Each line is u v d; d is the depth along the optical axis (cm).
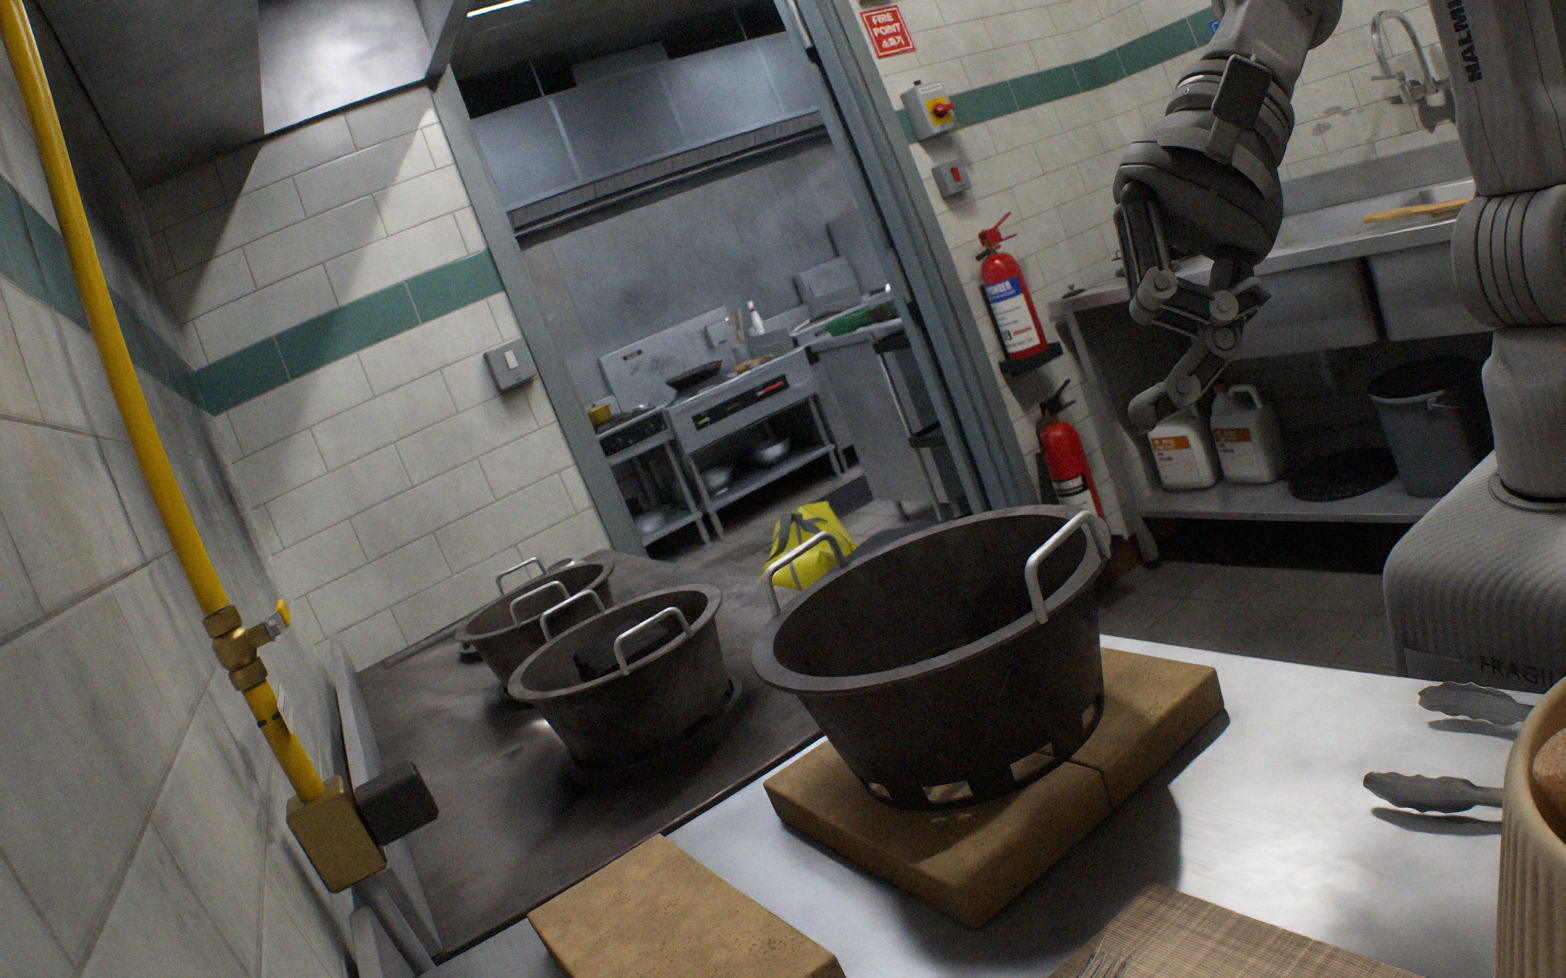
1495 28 44.6
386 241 190.0
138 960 26.4
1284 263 198.9
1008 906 48.8
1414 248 174.4
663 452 545.3
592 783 90.6
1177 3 253.6
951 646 70.0
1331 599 217.1
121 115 129.2
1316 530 255.1
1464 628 51.0
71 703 32.6
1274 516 233.4
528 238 559.0
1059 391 264.0
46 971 20.8
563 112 466.8
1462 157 197.8
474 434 198.0
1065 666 53.3
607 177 479.5
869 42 248.2
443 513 194.4
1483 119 47.5
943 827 53.4
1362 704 50.8
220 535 110.1
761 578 322.5
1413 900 35.2
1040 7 279.3
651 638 94.8
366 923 57.3
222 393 173.4
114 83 117.9
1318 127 233.9
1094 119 287.2
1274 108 38.4
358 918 58.3
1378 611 201.4
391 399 190.0
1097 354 282.2
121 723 38.2
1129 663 62.5
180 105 139.2
